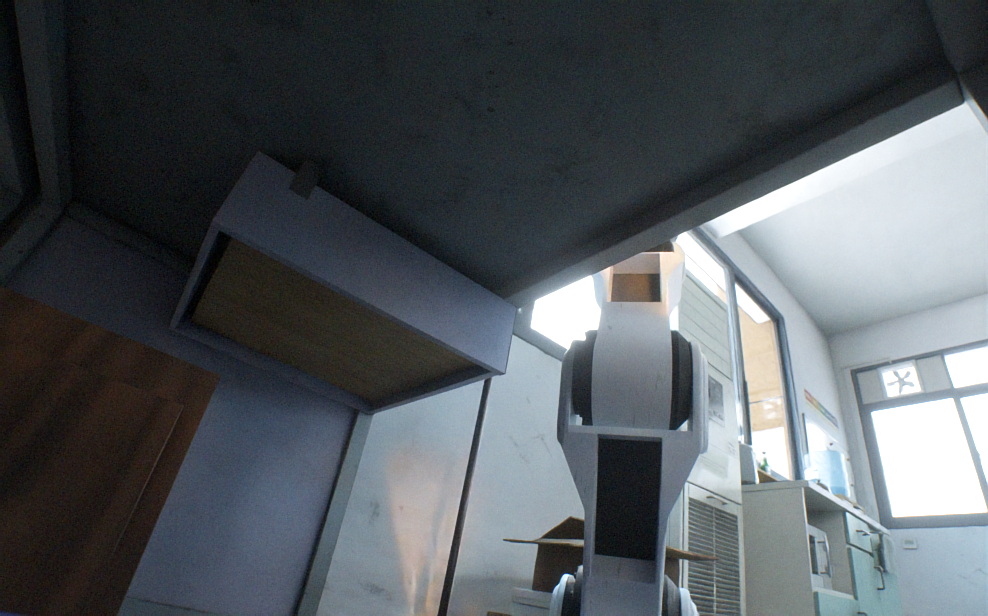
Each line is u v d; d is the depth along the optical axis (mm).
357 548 1167
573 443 618
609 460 631
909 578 3501
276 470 965
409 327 706
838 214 3563
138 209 845
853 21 394
